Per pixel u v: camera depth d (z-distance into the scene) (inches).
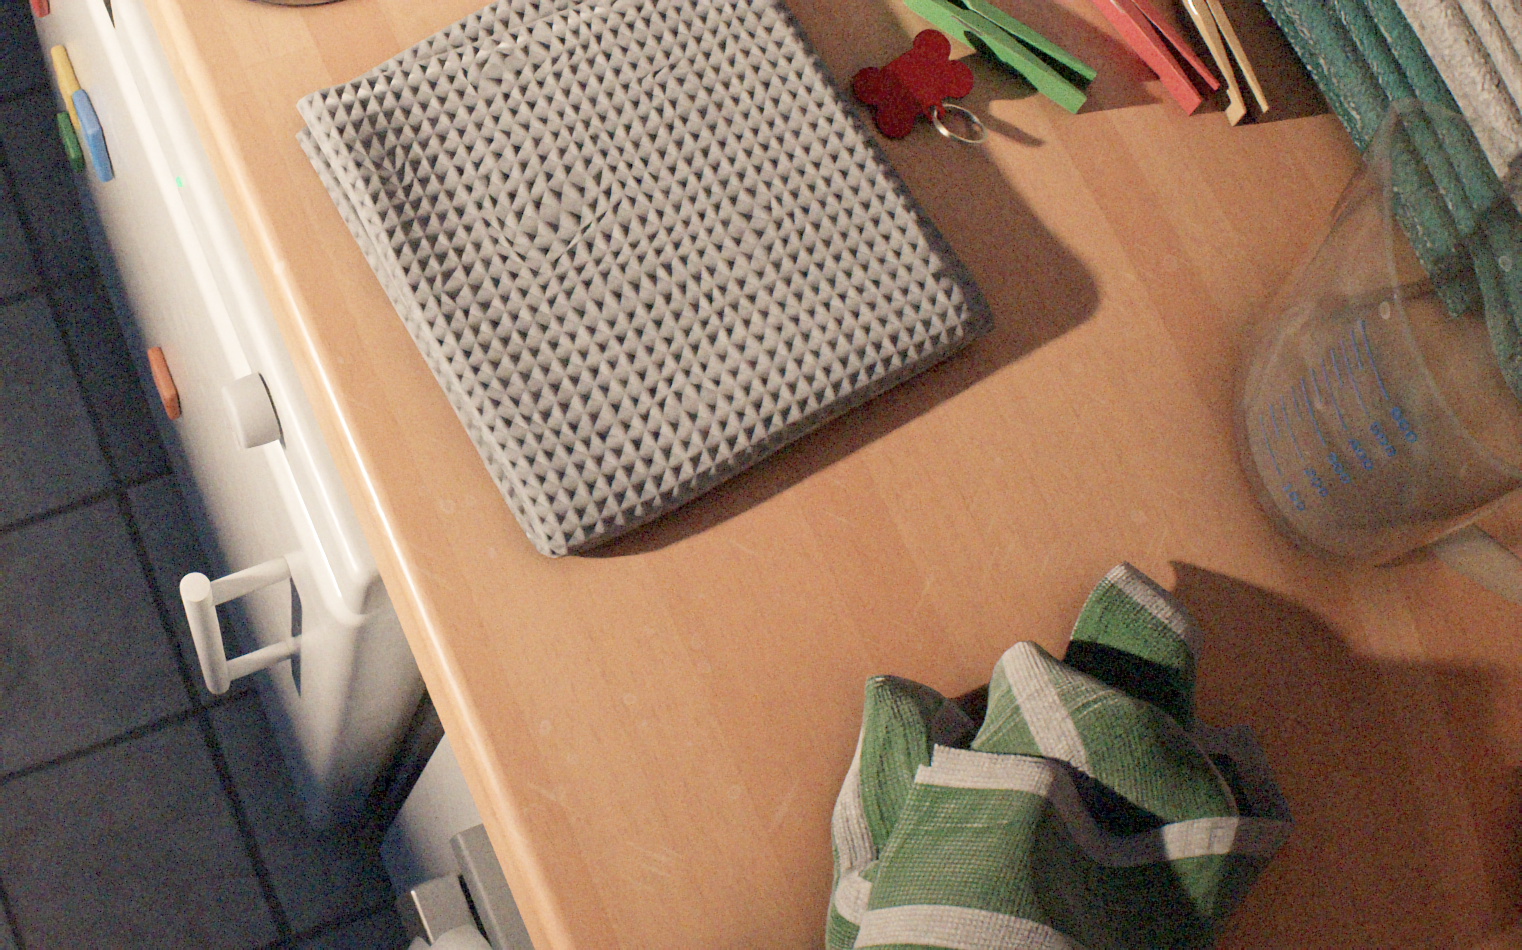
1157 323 17.83
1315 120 19.02
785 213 17.96
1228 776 14.90
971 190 18.58
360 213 17.88
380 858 49.67
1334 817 15.22
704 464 16.80
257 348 20.85
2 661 52.38
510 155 18.30
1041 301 17.97
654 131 18.40
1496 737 15.34
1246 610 16.34
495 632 16.57
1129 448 17.20
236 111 19.10
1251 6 19.77
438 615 16.66
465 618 16.64
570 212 17.99
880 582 16.67
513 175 18.19
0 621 52.92
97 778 50.77
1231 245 18.25
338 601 21.58
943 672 16.24
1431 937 14.37
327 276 18.22
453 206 18.02
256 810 50.34
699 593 16.68
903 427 17.38
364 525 18.03
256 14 19.65
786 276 17.64
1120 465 17.12
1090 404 17.43
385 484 17.24
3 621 52.92
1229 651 16.16
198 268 23.66
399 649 24.18
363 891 49.26
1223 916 13.37
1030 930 12.95
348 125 18.19
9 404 56.02
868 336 17.25
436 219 17.93
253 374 21.27
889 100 18.93
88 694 51.90
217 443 30.57
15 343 56.94
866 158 18.20
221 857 49.70
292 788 50.61
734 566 16.79
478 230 17.91
